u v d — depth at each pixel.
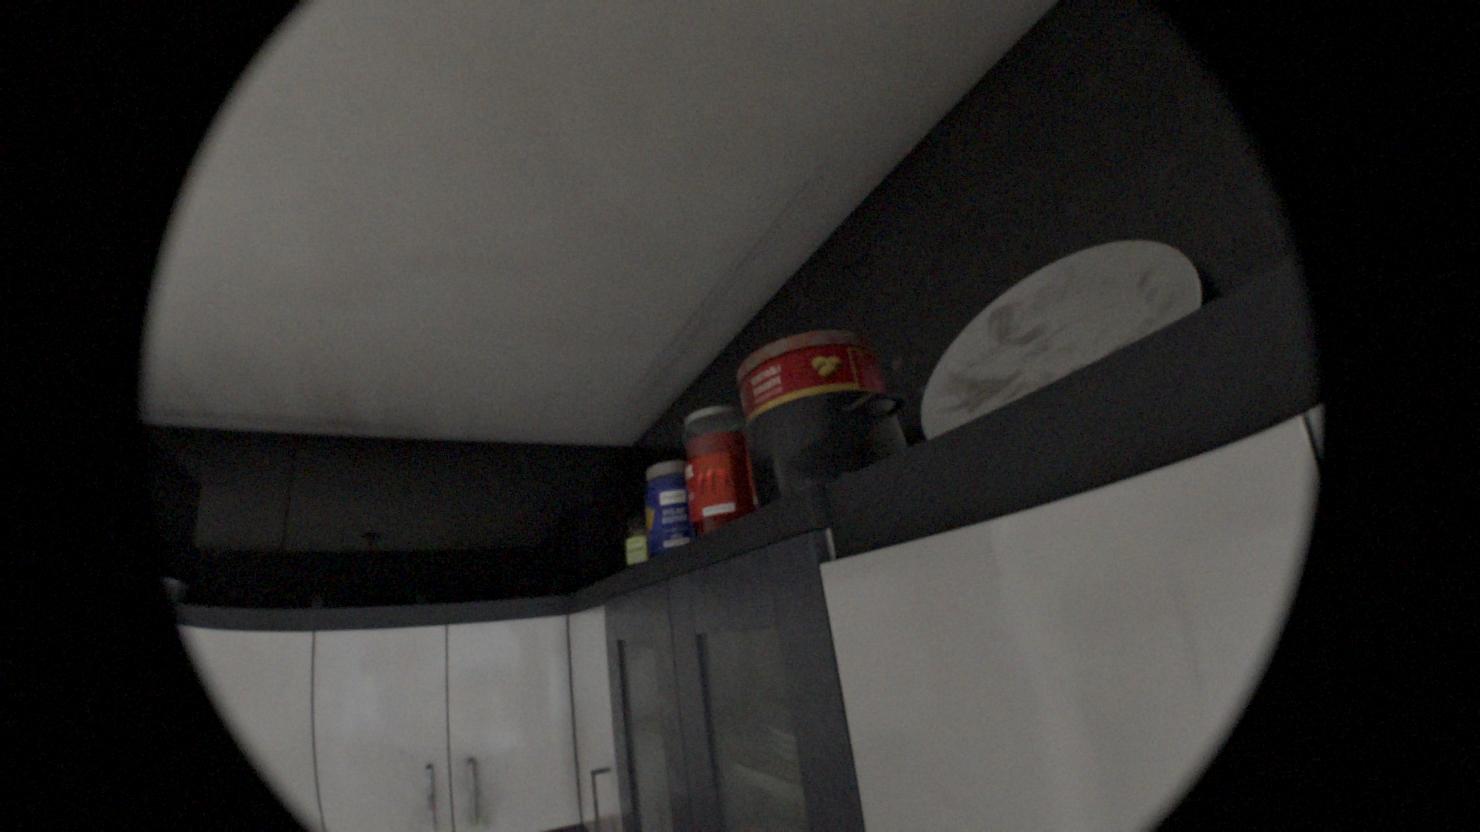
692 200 0.862
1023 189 0.637
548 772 1.177
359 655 1.088
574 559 1.717
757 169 0.818
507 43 0.569
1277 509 0.182
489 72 0.599
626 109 0.684
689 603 0.687
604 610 1.041
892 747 0.364
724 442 0.770
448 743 1.135
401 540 1.491
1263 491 0.188
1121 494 0.246
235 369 1.087
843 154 0.810
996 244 0.672
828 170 0.838
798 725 0.464
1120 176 0.527
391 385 1.286
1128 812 0.216
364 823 0.949
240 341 0.996
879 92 0.707
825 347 0.610
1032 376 0.590
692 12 0.571
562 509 1.763
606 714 1.000
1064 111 0.584
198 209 0.659
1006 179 0.659
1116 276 0.518
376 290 0.941
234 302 0.881
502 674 1.220
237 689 0.927
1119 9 0.506
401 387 1.304
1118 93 0.523
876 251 0.877
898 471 0.410
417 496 1.560
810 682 0.454
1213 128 0.431
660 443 1.723
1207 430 0.228
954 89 0.711
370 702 1.062
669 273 1.036
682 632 0.701
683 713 0.684
